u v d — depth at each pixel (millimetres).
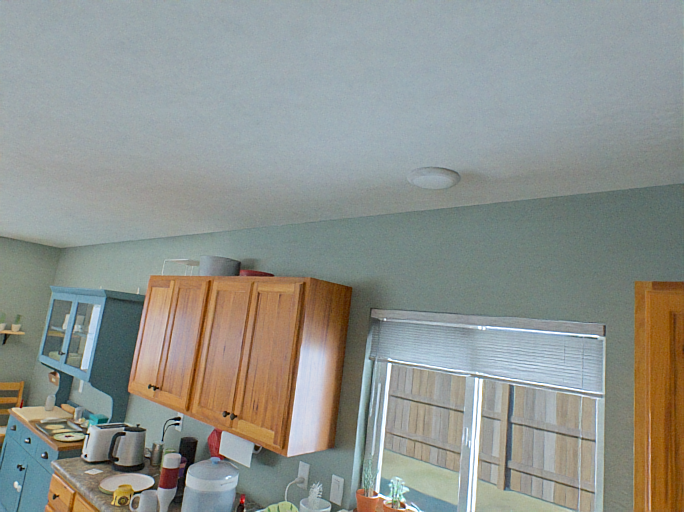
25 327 4918
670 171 1318
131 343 3420
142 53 1028
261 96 1161
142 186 2157
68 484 2406
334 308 2074
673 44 802
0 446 4725
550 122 1121
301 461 2166
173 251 3434
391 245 2079
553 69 912
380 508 1918
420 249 1970
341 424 2055
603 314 1457
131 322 3424
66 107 1367
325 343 2022
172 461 1995
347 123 1255
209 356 2301
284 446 1847
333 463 2039
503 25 805
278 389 1920
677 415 1039
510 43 850
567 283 1548
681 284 1095
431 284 1898
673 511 1006
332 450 2058
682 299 1071
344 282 2222
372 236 2165
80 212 2975
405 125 1226
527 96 1019
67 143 1683
